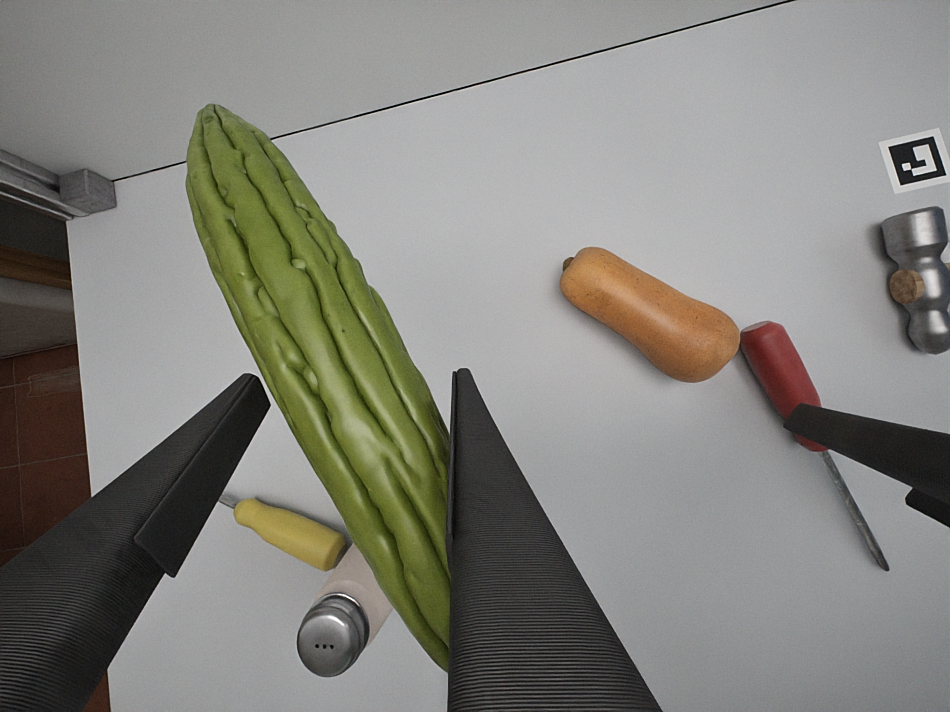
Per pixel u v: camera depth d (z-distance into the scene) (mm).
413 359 334
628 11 300
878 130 303
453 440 80
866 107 305
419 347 334
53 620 54
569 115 333
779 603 288
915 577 279
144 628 345
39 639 52
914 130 300
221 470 85
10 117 293
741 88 317
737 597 291
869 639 279
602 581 303
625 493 306
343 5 256
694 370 260
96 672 57
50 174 353
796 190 307
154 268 370
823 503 289
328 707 321
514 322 326
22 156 332
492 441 79
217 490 84
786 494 292
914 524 281
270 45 274
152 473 74
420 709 312
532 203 331
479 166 339
